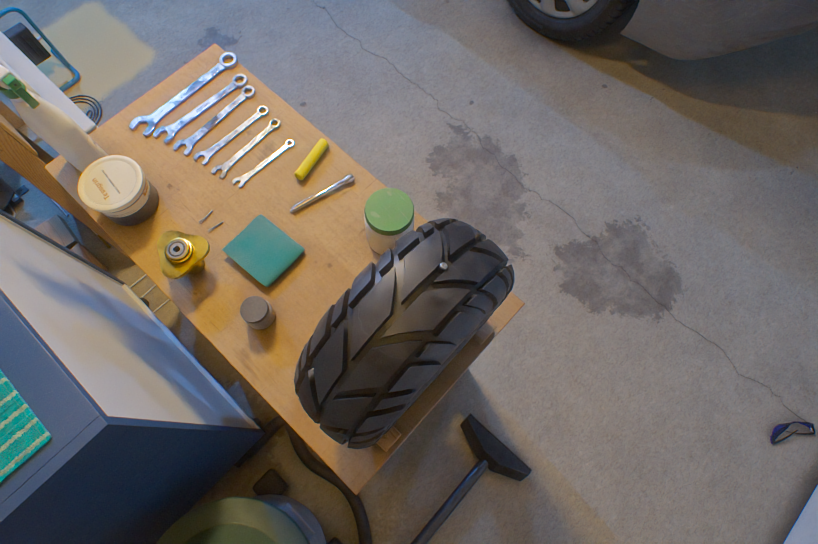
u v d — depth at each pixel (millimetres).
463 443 1496
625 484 1464
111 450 687
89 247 1695
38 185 1297
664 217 1770
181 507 1232
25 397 636
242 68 1034
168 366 1174
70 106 1246
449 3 2104
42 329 739
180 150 963
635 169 1836
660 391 1559
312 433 787
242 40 2017
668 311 1649
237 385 1544
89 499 746
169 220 911
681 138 1887
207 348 1583
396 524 1418
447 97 1935
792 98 1960
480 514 1430
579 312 1643
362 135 1869
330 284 874
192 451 982
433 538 1407
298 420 794
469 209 1768
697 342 1615
